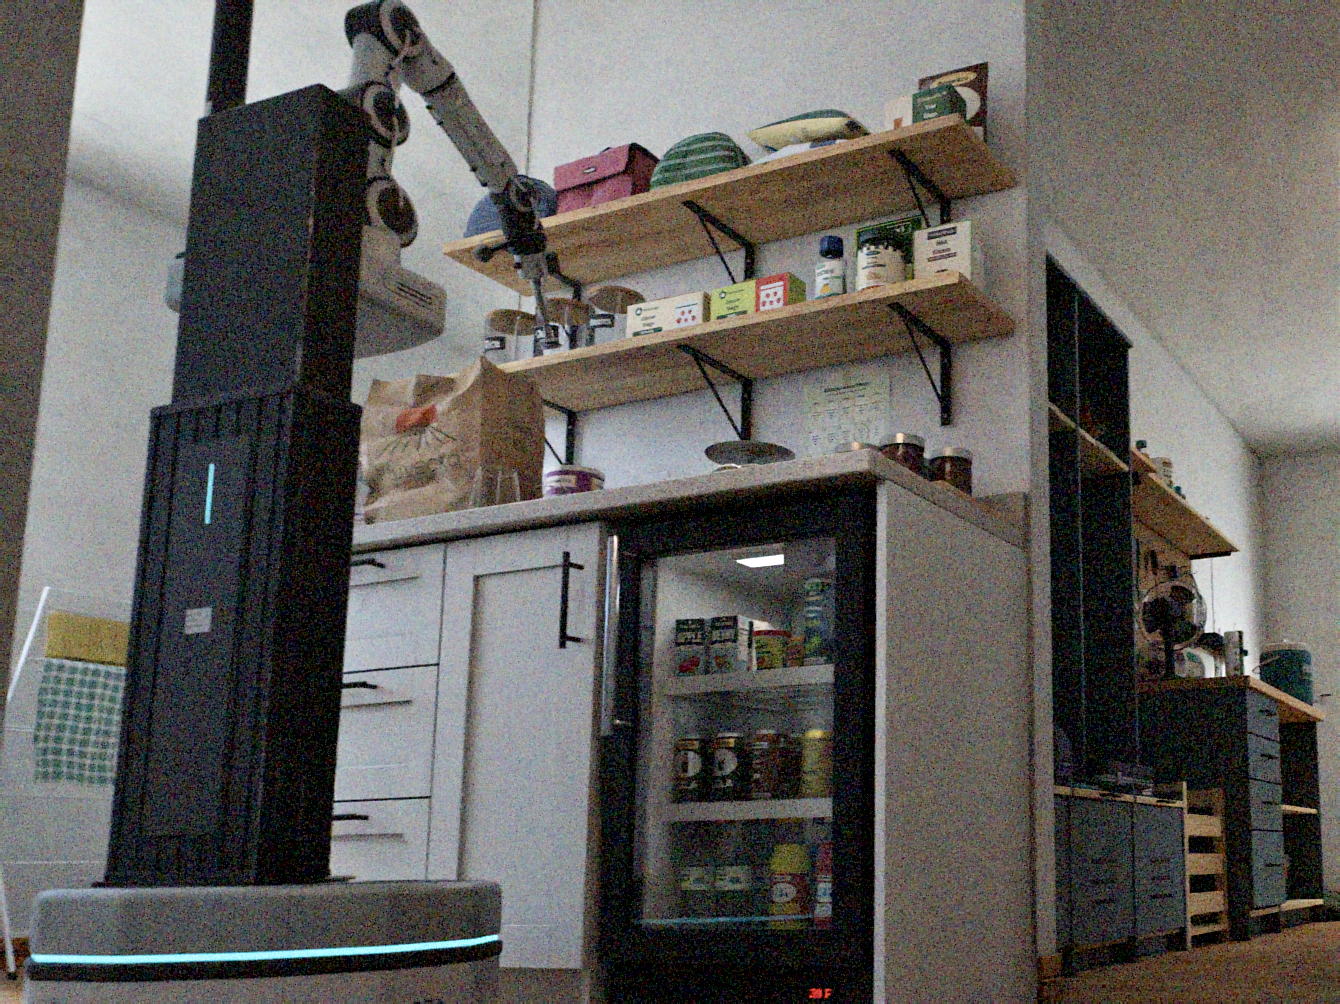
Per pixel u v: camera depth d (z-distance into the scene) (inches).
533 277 93.64
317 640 68.60
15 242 37.31
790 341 106.57
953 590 89.80
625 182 113.87
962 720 89.59
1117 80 152.28
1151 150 167.41
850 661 81.12
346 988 63.54
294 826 66.80
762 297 104.87
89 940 61.06
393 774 93.69
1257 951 149.67
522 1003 90.29
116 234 174.29
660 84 124.41
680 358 109.74
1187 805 173.55
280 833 65.83
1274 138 165.09
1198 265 200.01
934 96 102.00
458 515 93.04
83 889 62.53
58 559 164.64
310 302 70.28
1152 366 224.52
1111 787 139.62
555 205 118.75
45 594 144.01
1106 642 161.51
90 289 170.67
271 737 65.73
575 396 118.14
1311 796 219.13
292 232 70.88
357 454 71.77
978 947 89.27
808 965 79.24
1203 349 232.95
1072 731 142.23
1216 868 167.06
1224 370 243.12
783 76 118.80
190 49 143.73
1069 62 148.70
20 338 37.21
